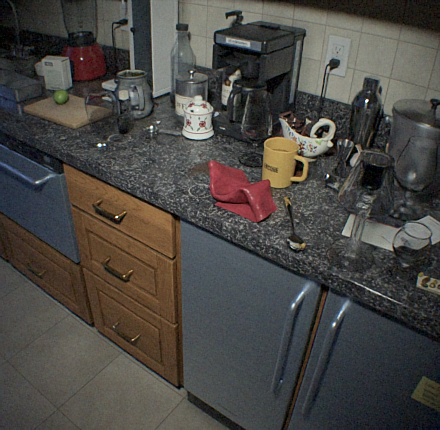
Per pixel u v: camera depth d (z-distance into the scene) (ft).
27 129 4.137
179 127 4.258
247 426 4.272
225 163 3.666
